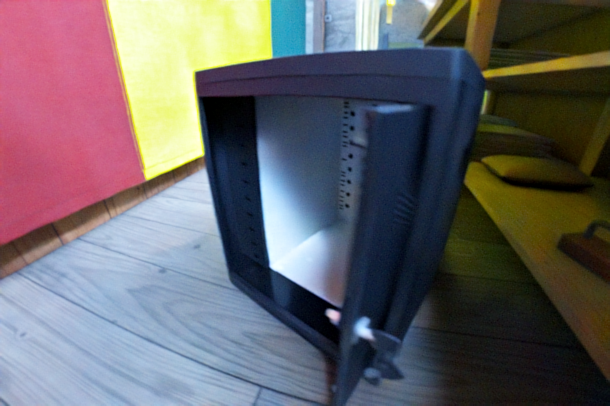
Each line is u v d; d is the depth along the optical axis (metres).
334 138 0.551
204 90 0.310
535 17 0.936
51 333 0.346
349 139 0.562
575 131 0.871
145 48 0.668
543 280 0.309
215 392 0.294
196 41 0.887
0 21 0.359
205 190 0.926
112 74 0.587
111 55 0.575
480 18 0.649
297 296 0.424
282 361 0.343
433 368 0.325
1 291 0.415
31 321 0.361
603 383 0.275
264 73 0.232
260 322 0.408
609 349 0.201
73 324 0.366
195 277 0.501
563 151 0.937
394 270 0.216
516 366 0.314
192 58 0.876
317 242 0.571
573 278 0.298
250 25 1.226
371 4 1.788
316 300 0.416
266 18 1.380
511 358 0.326
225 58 1.068
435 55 0.138
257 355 0.350
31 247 0.498
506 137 0.908
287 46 1.763
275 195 0.451
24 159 0.429
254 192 0.421
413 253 0.198
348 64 0.176
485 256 0.562
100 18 0.525
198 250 0.588
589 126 0.800
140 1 0.617
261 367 0.332
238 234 0.516
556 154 0.981
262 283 0.452
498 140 0.889
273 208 0.456
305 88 0.208
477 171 0.744
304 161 0.490
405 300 0.222
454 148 0.164
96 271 0.494
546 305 0.412
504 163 0.651
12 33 0.381
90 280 0.467
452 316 0.409
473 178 0.681
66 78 0.484
